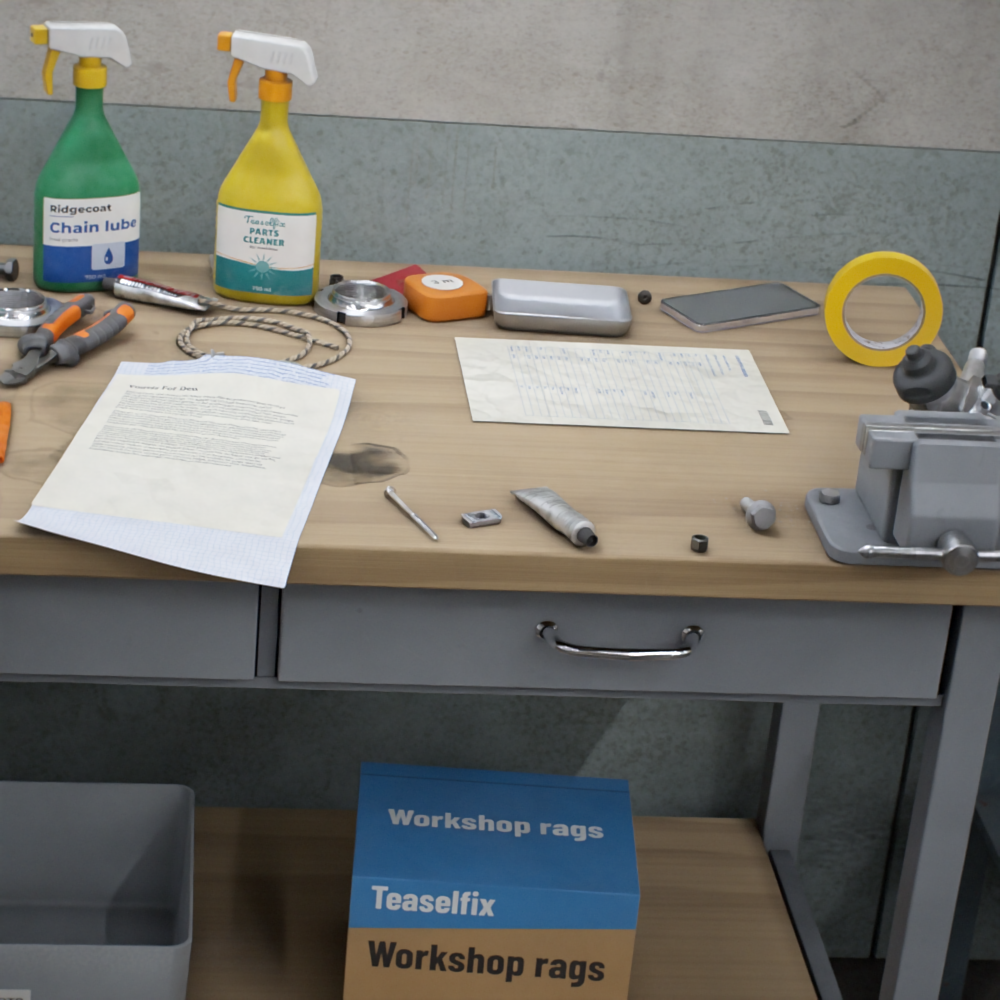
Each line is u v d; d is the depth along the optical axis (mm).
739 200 2817
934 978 2469
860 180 2820
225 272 2631
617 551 2185
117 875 2783
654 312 2715
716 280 2821
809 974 2838
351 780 3084
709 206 2817
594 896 2541
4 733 3014
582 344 2608
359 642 2254
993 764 3016
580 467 2336
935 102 2790
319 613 2238
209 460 2276
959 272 2877
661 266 2841
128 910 2789
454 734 3070
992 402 2283
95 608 2216
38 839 2757
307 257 2621
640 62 2741
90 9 2663
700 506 2281
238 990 2682
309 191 2599
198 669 2250
